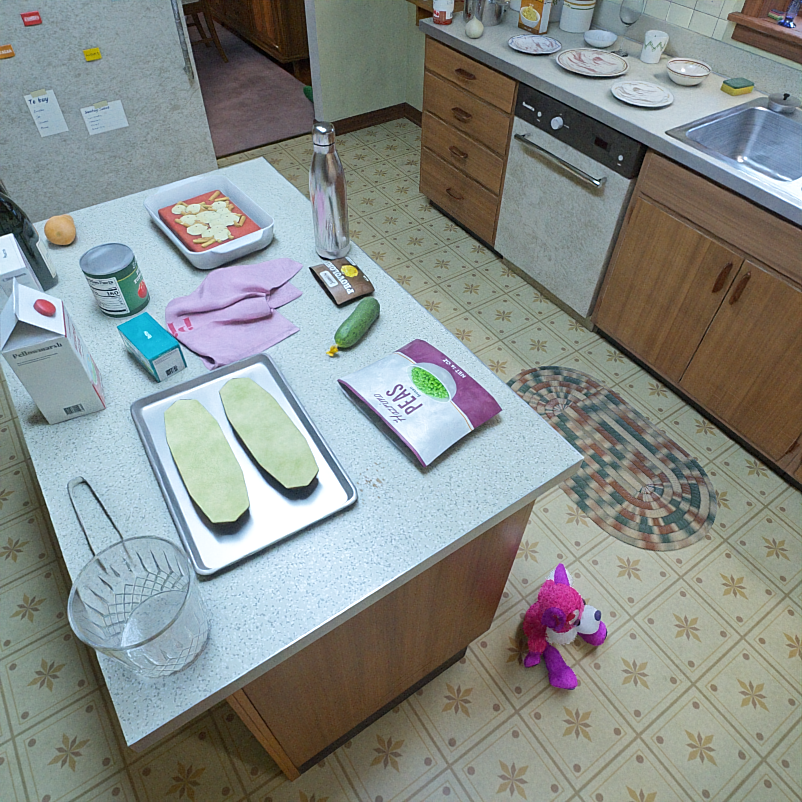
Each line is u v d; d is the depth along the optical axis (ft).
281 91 13.813
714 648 5.582
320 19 10.691
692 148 5.844
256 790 4.776
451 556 3.438
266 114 12.986
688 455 7.043
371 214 10.398
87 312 4.076
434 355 3.653
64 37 6.601
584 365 8.038
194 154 8.313
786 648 5.588
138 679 2.525
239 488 3.031
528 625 5.526
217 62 14.958
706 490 6.716
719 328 6.445
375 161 11.657
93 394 3.395
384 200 10.709
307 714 3.833
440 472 3.257
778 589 5.977
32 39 6.446
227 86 13.967
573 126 6.862
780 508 6.607
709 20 7.009
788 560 6.190
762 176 5.489
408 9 11.491
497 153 8.268
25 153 7.114
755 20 6.514
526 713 5.192
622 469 6.889
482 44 7.653
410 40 11.842
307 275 4.384
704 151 5.782
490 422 3.494
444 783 4.833
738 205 5.690
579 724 5.139
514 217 8.417
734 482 6.828
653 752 5.000
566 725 5.132
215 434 3.255
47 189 7.512
